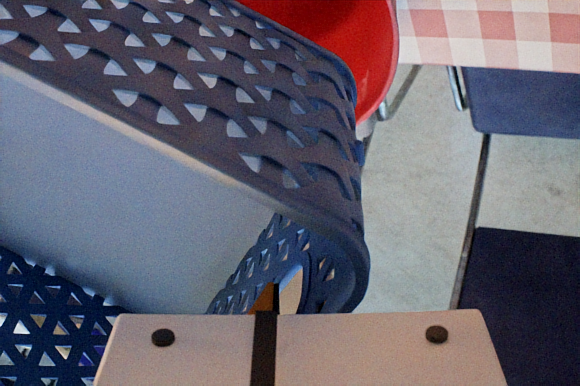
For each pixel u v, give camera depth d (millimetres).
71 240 358
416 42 606
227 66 221
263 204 178
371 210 2142
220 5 260
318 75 252
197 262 345
